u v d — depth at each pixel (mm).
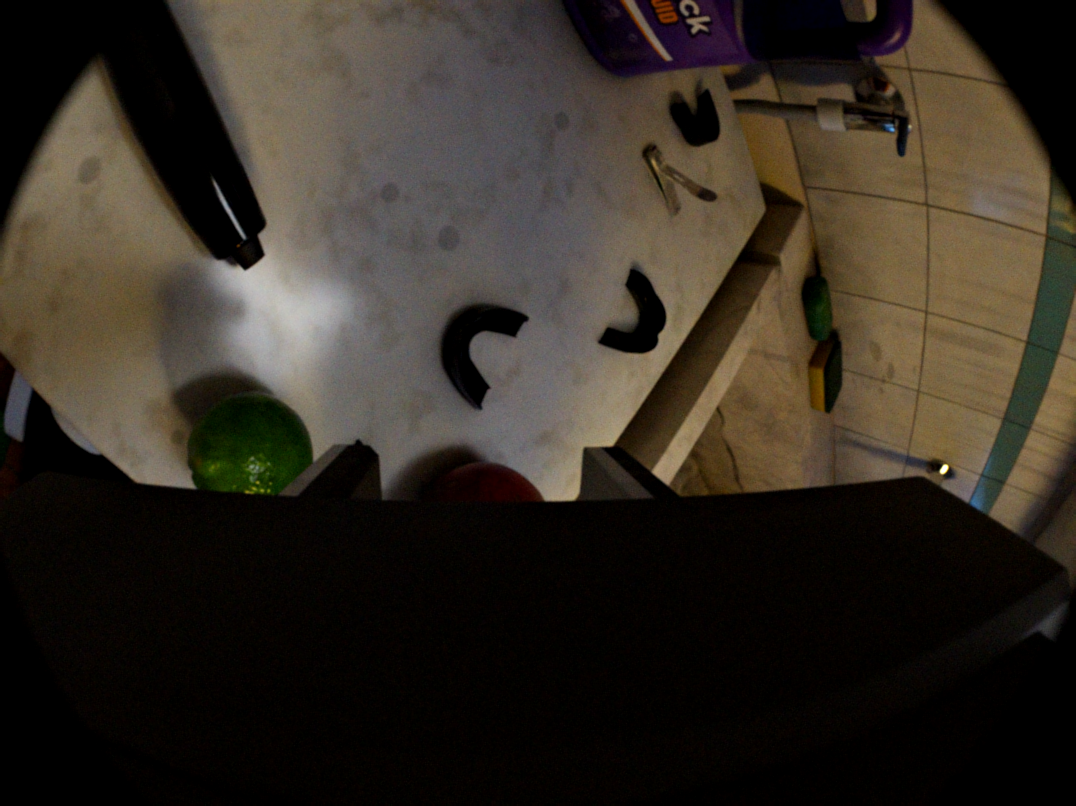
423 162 244
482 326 291
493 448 331
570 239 329
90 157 128
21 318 123
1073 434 387
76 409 153
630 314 390
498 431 330
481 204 276
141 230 158
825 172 461
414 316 268
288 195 203
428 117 237
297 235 212
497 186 280
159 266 169
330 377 244
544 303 328
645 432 442
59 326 140
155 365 179
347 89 203
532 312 323
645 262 387
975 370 488
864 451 799
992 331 427
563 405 365
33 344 131
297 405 235
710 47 236
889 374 623
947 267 425
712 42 231
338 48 190
